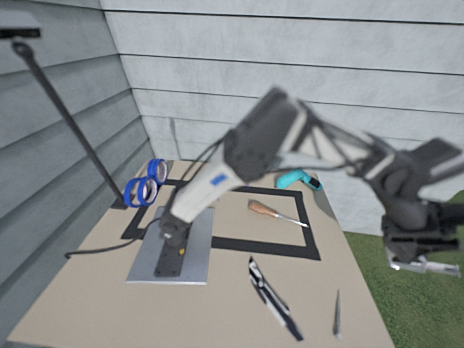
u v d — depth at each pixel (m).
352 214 1.354
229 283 0.399
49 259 0.596
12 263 0.496
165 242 0.438
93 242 0.462
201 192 0.300
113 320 0.342
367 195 1.194
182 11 0.682
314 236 0.498
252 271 0.416
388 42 0.663
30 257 0.544
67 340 0.319
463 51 0.650
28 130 0.506
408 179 0.240
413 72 0.716
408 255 0.328
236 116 0.944
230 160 0.238
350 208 1.317
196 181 0.303
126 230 0.491
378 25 0.638
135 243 0.464
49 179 0.571
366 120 0.866
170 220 0.346
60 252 0.630
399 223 0.306
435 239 0.278
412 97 0.771
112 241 0.466
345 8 0.616
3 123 0.454
